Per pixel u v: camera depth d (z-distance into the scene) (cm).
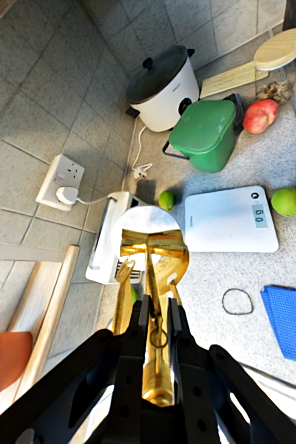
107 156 68.8
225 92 67.9
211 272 43.5
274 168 46.6
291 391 30.9
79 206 54.4
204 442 6.2
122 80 86.0
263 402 8.0
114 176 70.8
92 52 69.9
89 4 69.1
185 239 48.8
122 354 9.1
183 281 45.9
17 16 47.6
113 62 81.5
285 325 33.2
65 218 49.8
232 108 42.2
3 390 37.4
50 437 7.3
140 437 6.6
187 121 48.3
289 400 30.8
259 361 33.8
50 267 49.6
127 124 84.4
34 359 39.0
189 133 45.9
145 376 12.3
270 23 69.4
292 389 30.9
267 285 37.3
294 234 38.7
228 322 38.0
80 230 53.5
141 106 64.2
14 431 6.5
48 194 43.5
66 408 7.7
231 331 37.2
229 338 36.9
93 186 60.4
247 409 7.9
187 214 51.6
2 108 40.7
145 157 75.3
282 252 38.3
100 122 68.0
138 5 67.6
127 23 72.3
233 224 44.0
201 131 44.0
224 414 9.1
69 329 47.0
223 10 66.9
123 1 67.2
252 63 65.9
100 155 65.5
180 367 8.3
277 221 41.2
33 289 49.1
